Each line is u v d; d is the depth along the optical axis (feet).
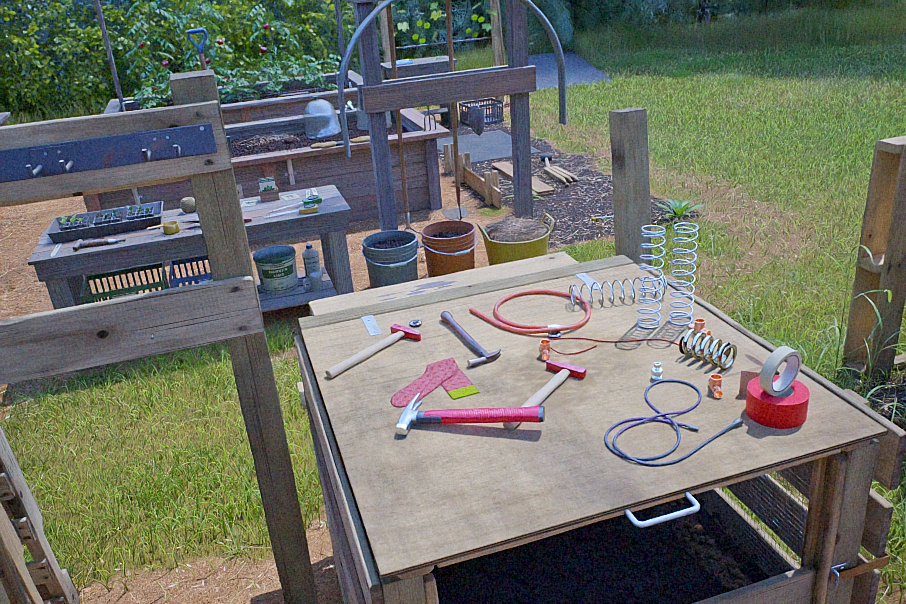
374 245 14.415
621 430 5.089
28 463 10.529
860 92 27.148
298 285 14.361
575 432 5.138
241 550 8.687
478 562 6.296
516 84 14.465
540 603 5.811
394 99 13.883
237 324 5.729
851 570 5.369
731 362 5.725
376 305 7.180
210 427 11.078
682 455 4.830
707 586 5.905
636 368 5.827
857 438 4.854
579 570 6.071
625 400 5.443
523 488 4.656
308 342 6.626
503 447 5.047
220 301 5.624
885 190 10.169
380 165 14.395
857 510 5.187
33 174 4.652
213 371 12.285
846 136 22.419
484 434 5.196
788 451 4.787
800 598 5.502
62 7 34.445
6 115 25.930
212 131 5.153
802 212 17.274
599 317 6.644
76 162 4.967
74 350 5.439
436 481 4.779
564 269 7.619
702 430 5.052
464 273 8.051
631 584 5.889
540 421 5.082
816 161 20.368
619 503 4.469
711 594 5.841
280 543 6.659
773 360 4.930
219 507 9.056
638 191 8.229
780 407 4.942
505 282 7.439
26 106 40.189
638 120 8.005
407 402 5.611
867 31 38.148
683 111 27.375
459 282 7.848
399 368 6.098
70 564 8.581
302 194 14.233
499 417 5.148
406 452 5.077
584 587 5.956
